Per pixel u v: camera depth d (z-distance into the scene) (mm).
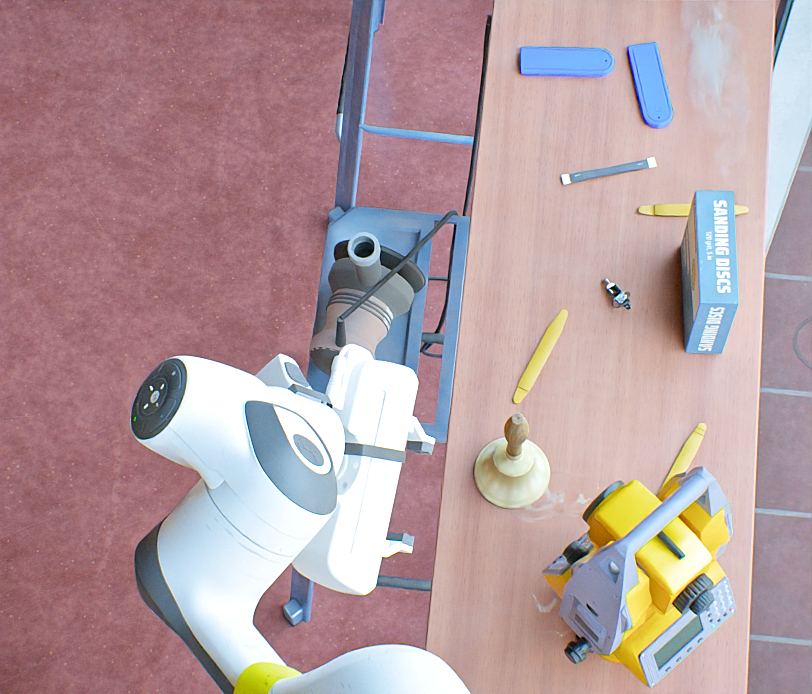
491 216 2366
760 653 3108
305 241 3546
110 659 3255
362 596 3293
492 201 2374
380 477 1765
